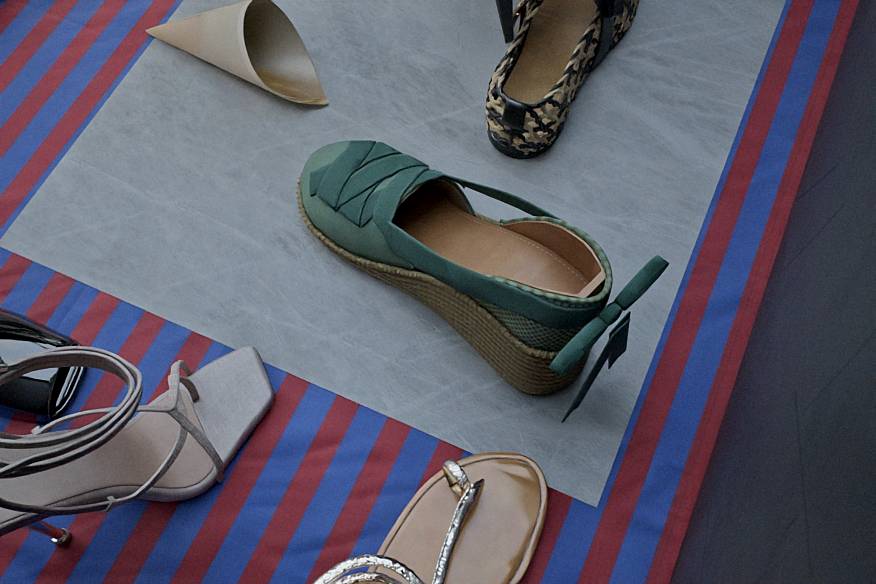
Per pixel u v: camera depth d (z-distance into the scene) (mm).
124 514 581
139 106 725
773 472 411
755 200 684
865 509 279
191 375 612
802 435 387
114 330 638
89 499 504
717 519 492
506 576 556
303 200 653
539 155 702
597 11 710
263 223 676
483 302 555
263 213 680
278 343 632
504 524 570
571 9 759
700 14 765
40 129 716
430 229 627
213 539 573
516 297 512
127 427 584
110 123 718
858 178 484
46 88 735
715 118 717
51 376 598
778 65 741
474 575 556
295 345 632
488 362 615
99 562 567
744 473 471
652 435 602
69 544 572
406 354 628
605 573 563
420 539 566
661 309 643
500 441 600
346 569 437
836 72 732
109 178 695
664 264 510
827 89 730
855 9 768
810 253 533
